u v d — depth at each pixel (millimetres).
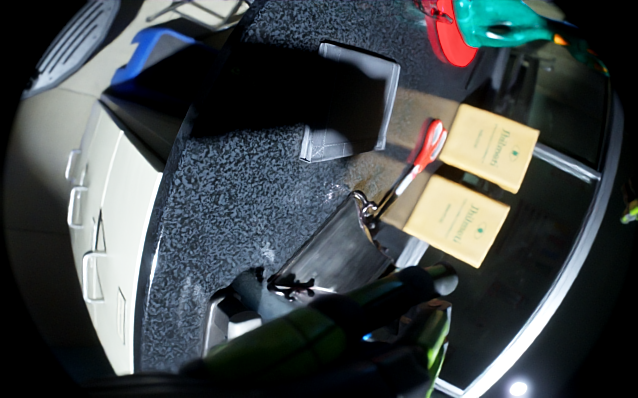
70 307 863
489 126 446
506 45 304
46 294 741
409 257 701
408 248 645
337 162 271
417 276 100
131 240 231
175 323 204
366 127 254
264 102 177
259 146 193
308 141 217
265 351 60
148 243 171
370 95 234
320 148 223
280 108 190
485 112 449
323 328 71
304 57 180
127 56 703
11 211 545
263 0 139
